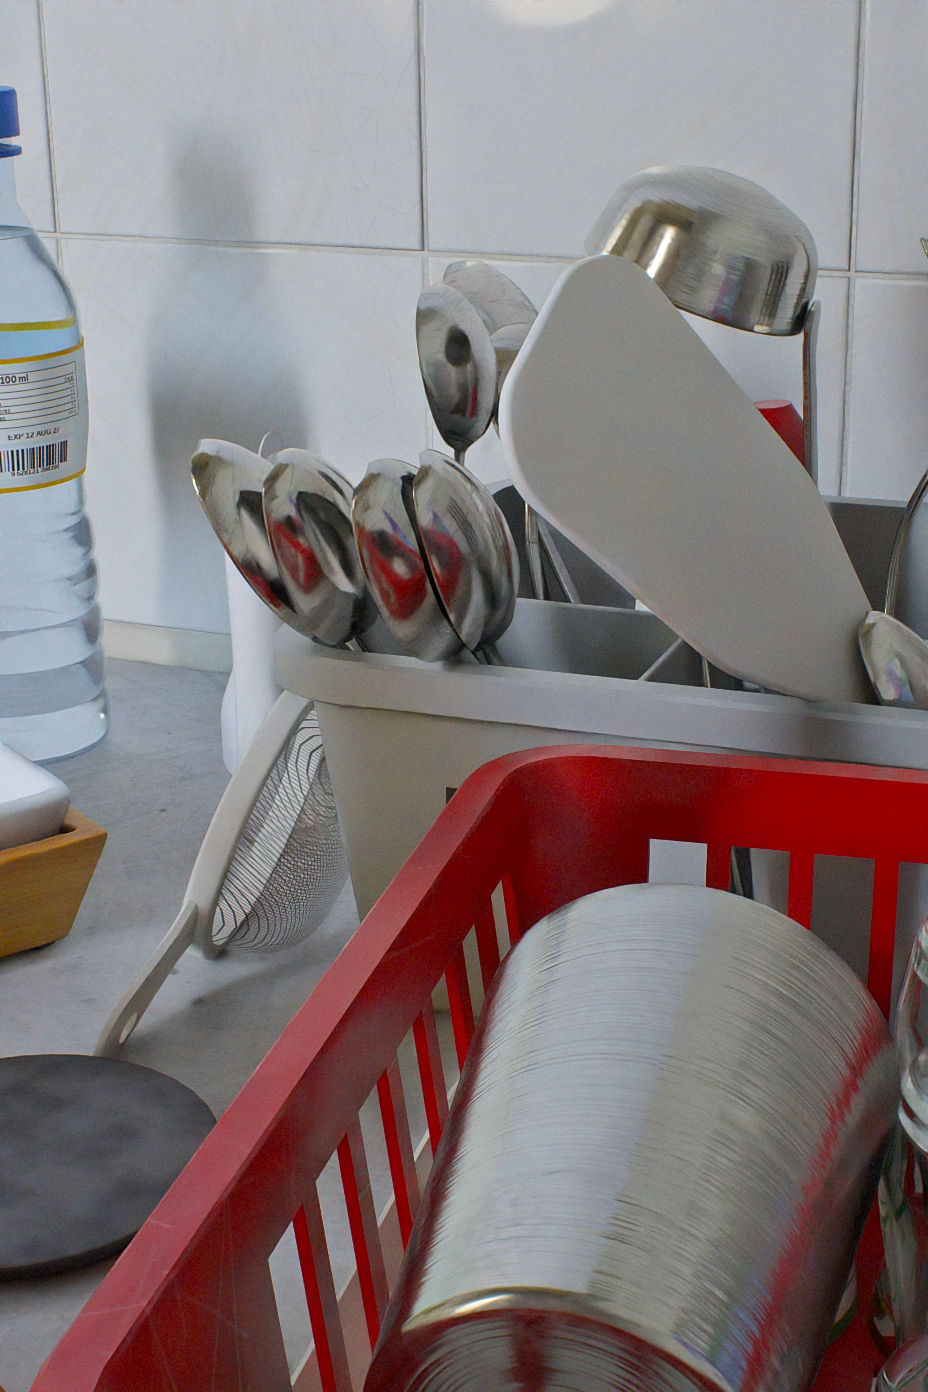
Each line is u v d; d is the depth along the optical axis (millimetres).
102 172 816
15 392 721
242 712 692
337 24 762
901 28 688
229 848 583
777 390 741
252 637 681
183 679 854
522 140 749
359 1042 378
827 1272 314
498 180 756
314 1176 355
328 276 794
